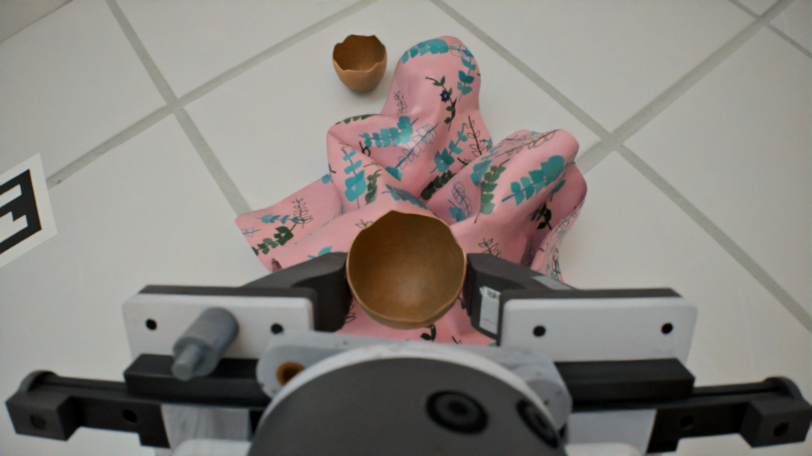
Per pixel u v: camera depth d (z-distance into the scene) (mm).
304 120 347
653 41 377
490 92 354
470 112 304
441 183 304
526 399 68
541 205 253
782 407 86
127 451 242
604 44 376
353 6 407
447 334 266
